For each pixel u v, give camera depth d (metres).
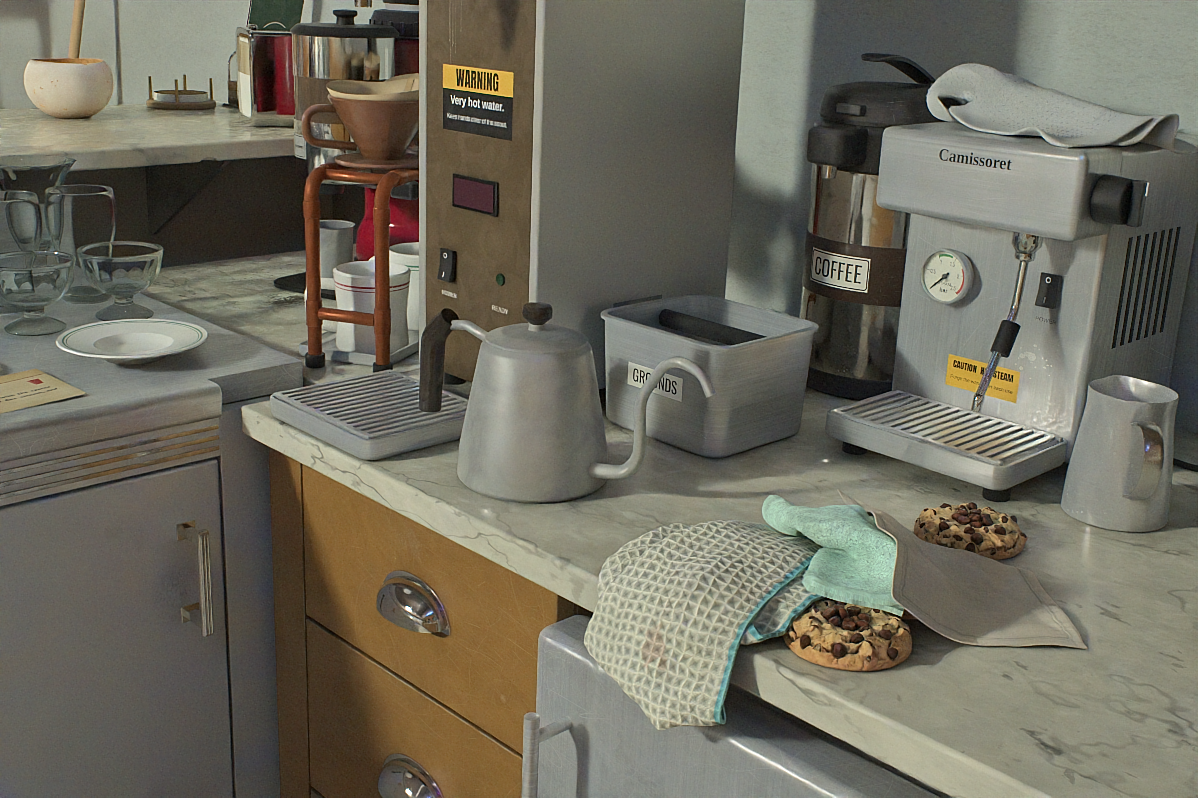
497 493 1.123
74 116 2.102
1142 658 0.905
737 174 1.759
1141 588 1.011
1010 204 1.147
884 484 1.199
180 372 1.366
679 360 1.060
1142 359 1.262
